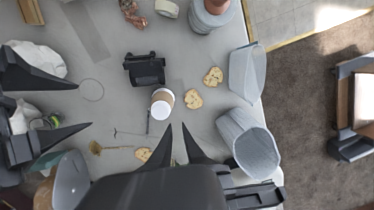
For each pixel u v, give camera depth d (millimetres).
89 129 443
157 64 349
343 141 1497
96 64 388
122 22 366
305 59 1256
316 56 1256
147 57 364
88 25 358
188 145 149
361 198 2009
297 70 1280
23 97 391
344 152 1603
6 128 154
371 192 1997
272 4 1076
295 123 1456
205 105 467
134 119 451
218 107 475
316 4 1116
